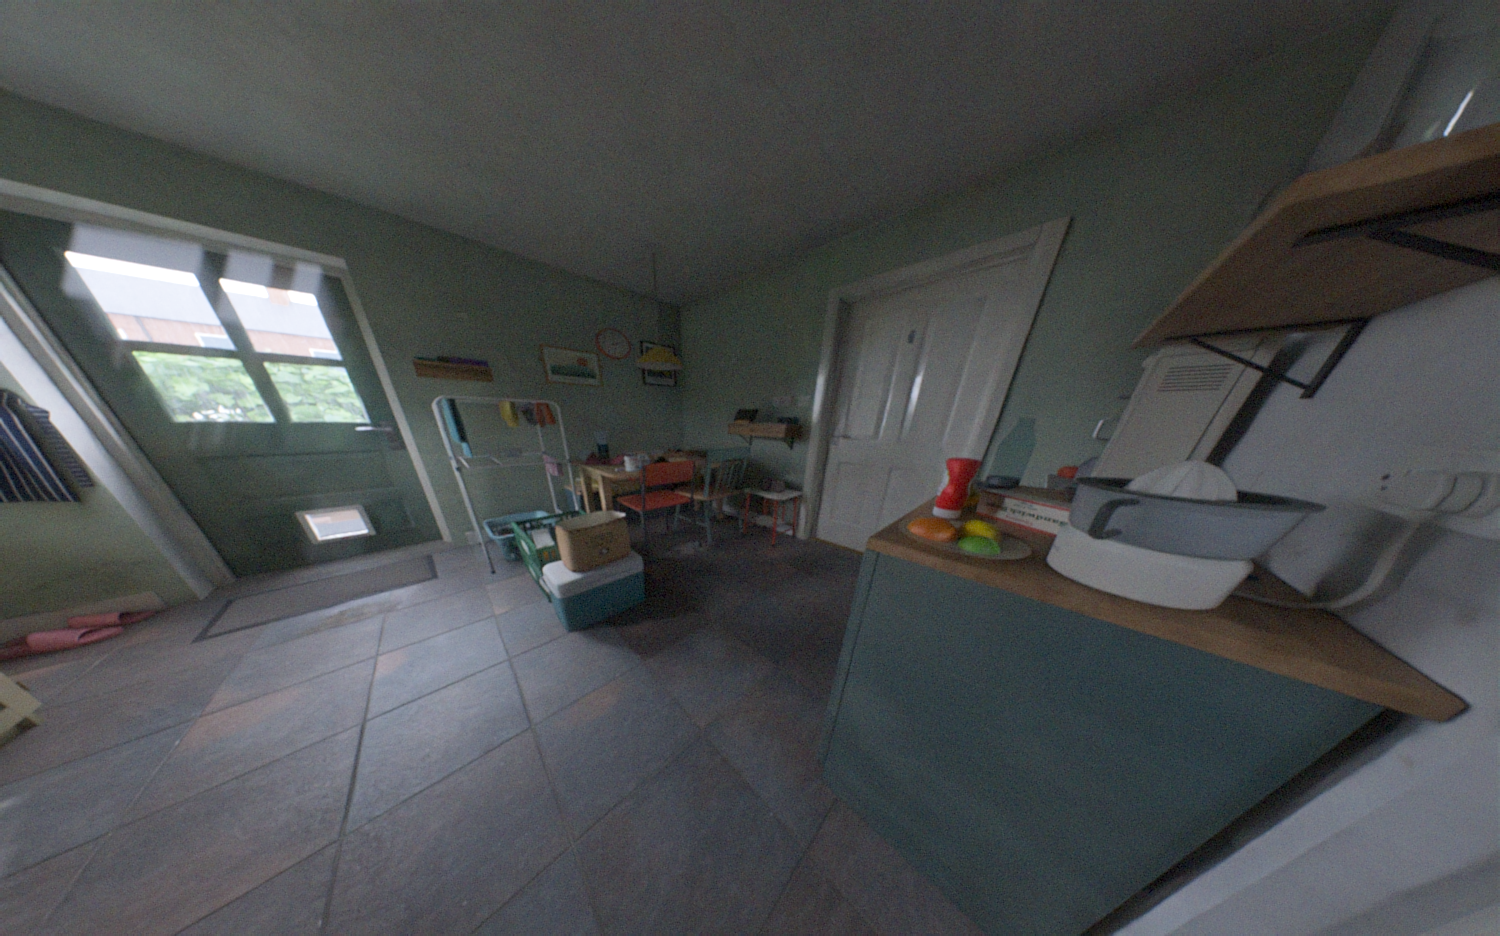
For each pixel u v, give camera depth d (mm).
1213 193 877
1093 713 352
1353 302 366
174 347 1303
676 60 814
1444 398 297
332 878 578
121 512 1225
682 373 2802
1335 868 250
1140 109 919
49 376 1132
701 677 1040
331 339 1578
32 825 643
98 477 1175
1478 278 304
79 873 579
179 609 1346
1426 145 178
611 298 2214
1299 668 249
